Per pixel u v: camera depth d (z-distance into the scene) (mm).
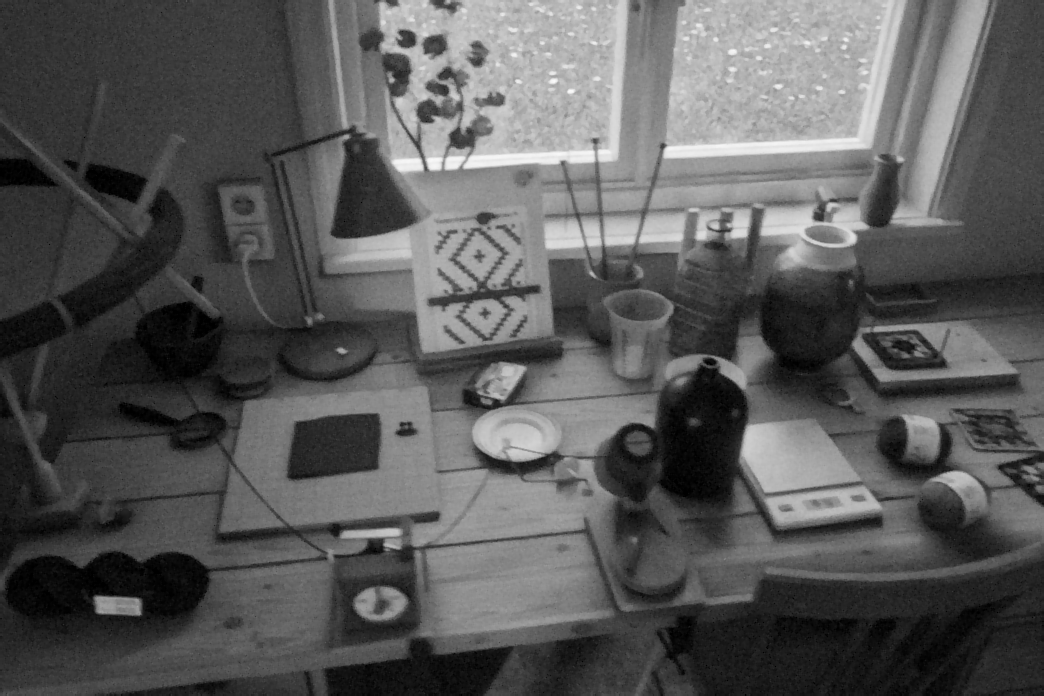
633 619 1047
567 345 1568
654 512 1178
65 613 1039
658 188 1711
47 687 974
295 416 1367
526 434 1345
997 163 1674
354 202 1175
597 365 1514
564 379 1478
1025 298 1724
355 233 1175
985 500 1166
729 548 1153
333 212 1516
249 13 1327
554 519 1196
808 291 1377
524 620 1052
